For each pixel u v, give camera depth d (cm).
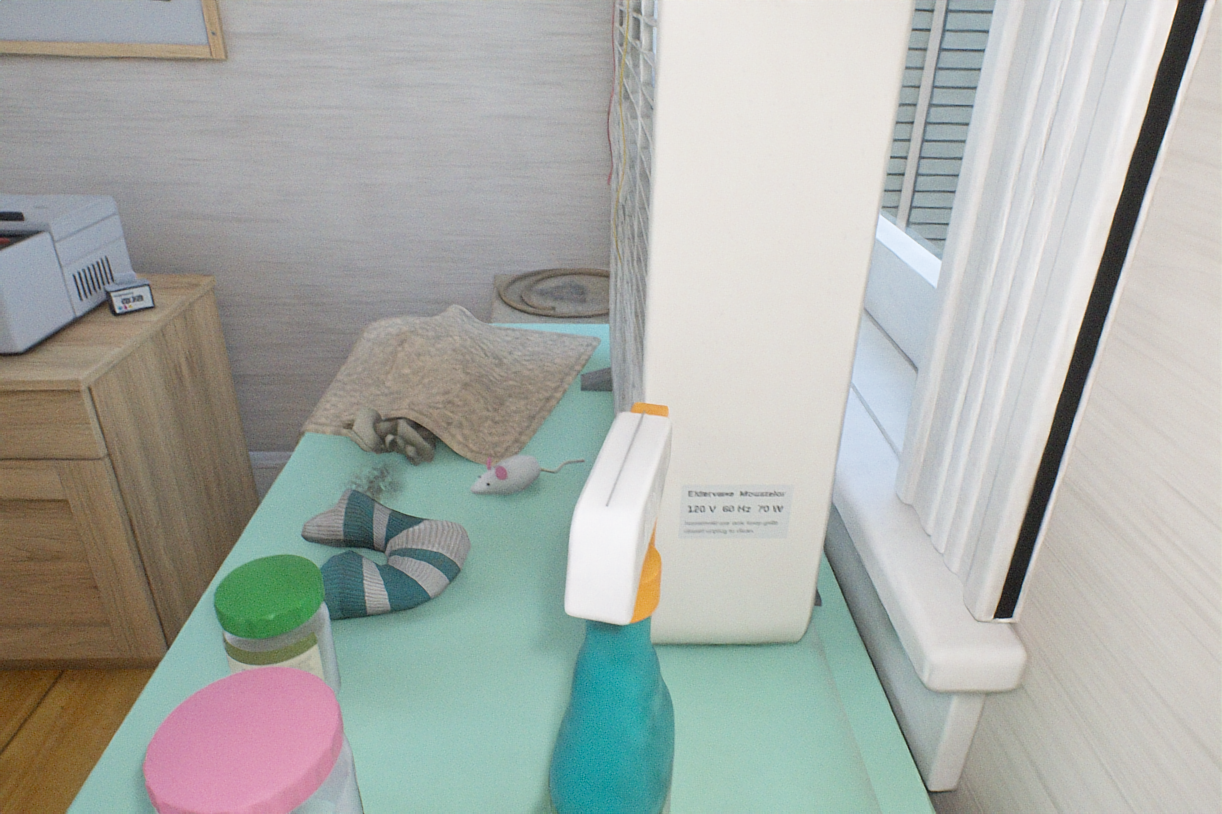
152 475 133.9
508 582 58.1
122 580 130.7
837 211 36.3
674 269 37.3
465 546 57.6
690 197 35.8
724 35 32.9
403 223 154.7
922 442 46.2
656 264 37.1
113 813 41.3
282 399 170.5
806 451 42.0
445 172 150.7
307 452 73.5
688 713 47.9
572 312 125.3
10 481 121.6
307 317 162.5
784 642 49.5
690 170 35.3
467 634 53.3
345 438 75.9
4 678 141.9
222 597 43.5
